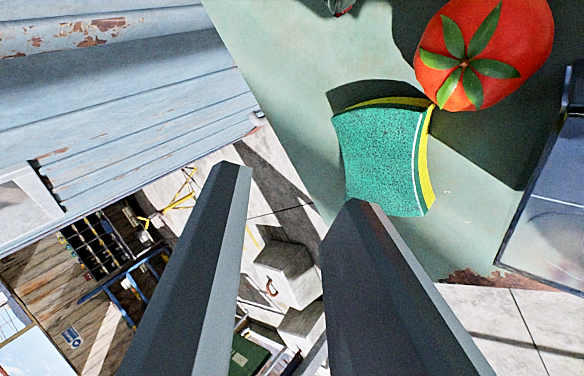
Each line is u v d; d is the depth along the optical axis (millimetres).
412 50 176
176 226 4764
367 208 64
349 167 224
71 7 248
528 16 111
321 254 72
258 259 2418
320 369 2371
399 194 204
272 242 2542
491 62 120
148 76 436
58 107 380
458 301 1493
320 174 289
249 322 4503
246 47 271
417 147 183
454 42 125
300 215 2095
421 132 179
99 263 5390
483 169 182
